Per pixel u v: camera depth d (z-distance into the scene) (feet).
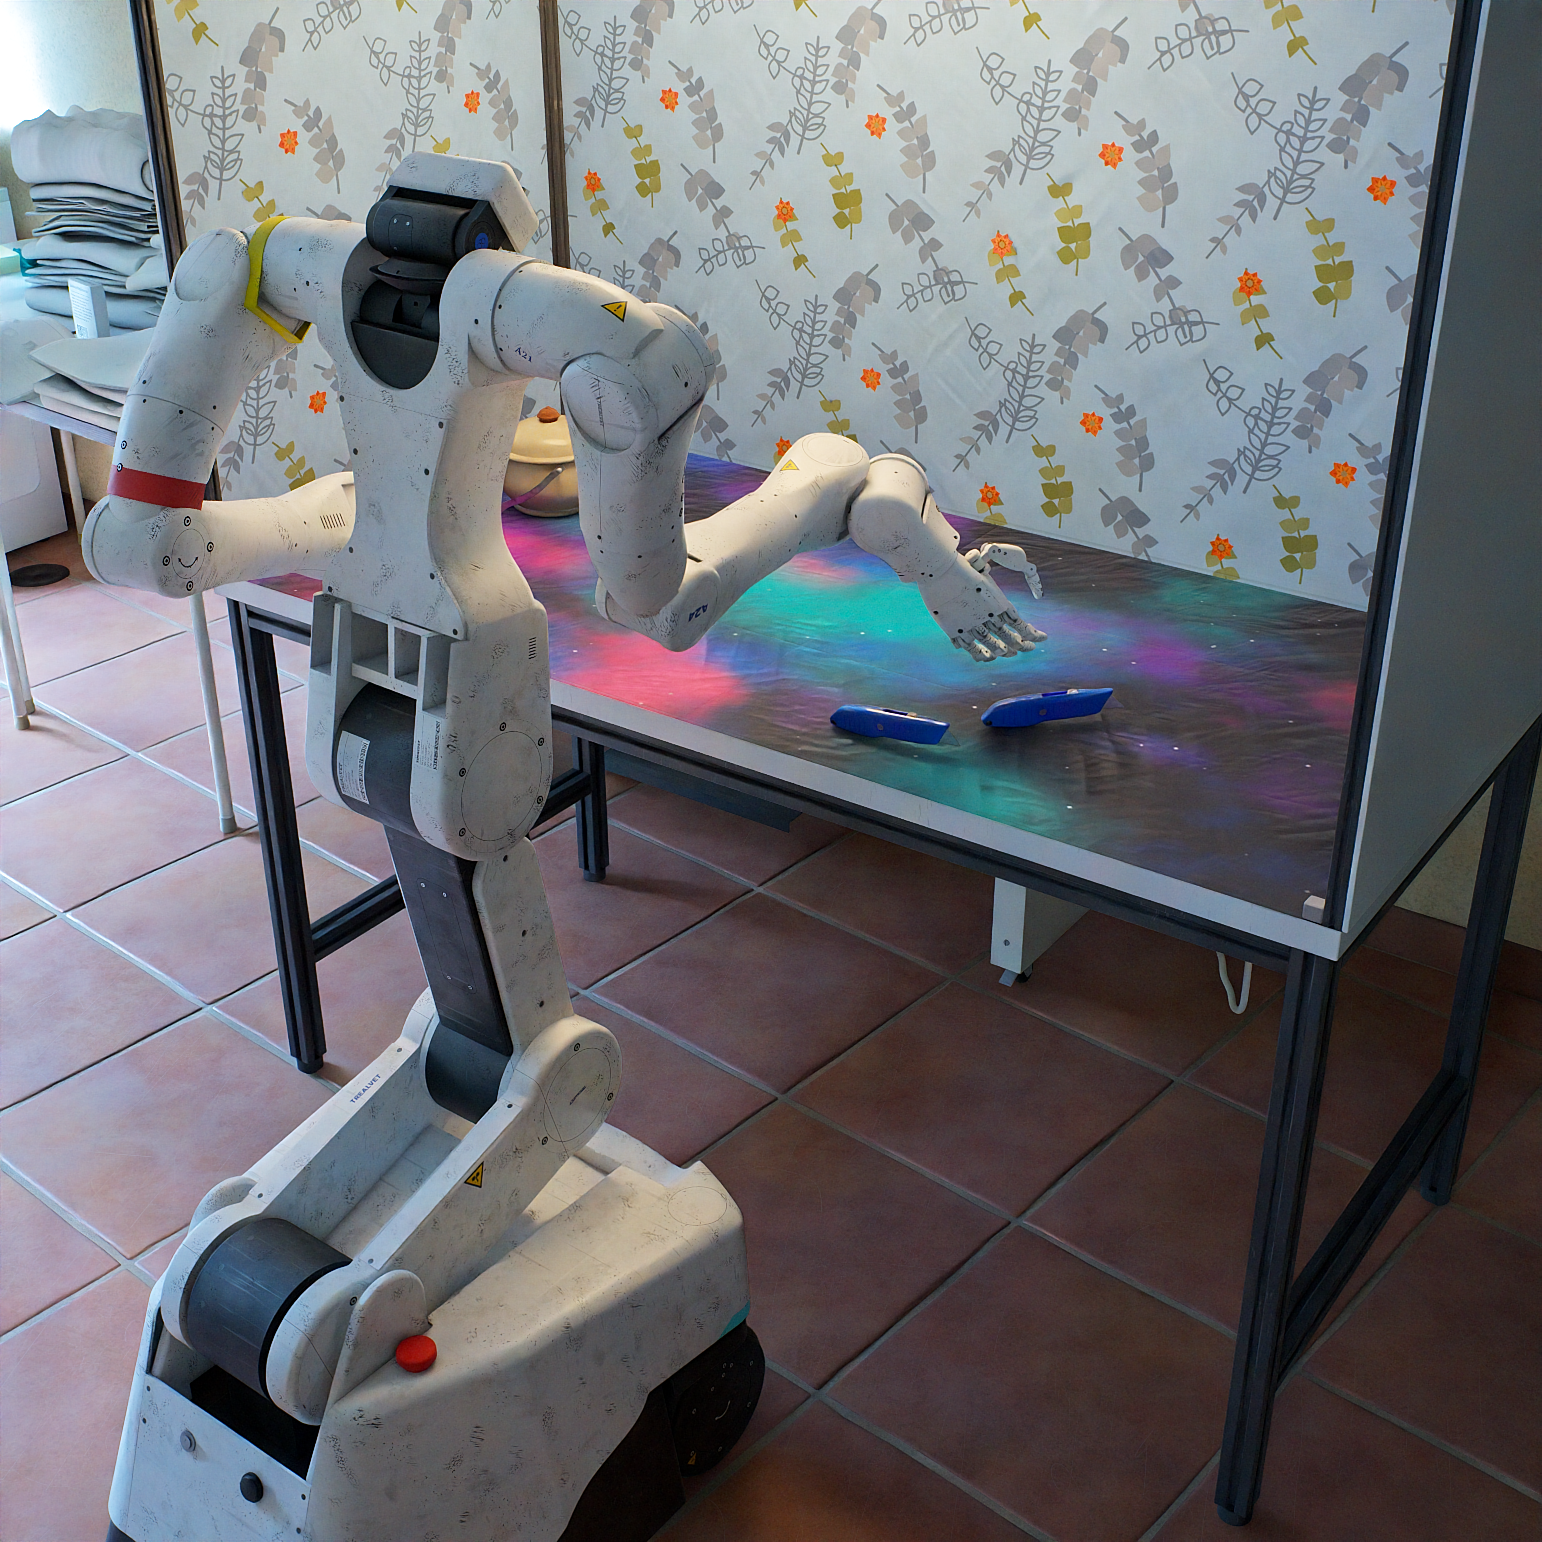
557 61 9.691
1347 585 8.416
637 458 5.630
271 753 9.227
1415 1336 8.436
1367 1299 8.632
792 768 7.310
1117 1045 10.254
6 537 15.973
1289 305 8.090
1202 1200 9.199
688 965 10.907
